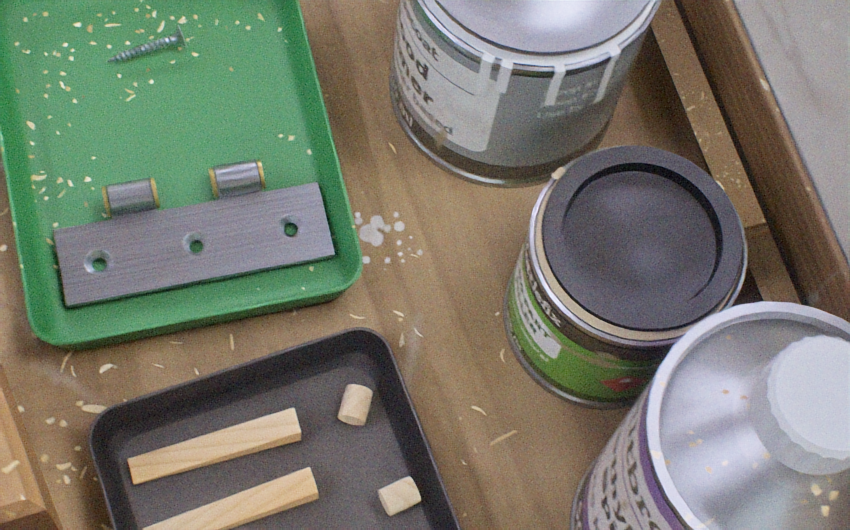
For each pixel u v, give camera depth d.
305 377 0.538
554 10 0.502
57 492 0.518
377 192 0.573
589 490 0.499
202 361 0.541
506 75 0.500
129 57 0.579
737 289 0.492
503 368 0.549
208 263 0.548
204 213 0.555
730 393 0.404
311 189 0.563
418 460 0.522
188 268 0.547
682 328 0.484
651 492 0.417
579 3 0.504
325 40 0.597
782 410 0.376
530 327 0.521
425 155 0.579
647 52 0.608
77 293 0.539
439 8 0.500
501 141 0.544
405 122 0.580
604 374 0.512
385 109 0.588
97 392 0.533
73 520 0.515
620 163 0.500
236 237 0.553
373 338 0.529
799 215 0.523
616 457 0.455
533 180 0.576
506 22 0.500
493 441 0.538
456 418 0.540
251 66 0.588
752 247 1.203
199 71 0.585
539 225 0.495
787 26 0.534
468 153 0.559
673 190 0.503
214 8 0.597
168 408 0.523
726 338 0.422
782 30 0.534
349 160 0.577
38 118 0.572
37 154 0.565
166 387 0.536
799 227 0.525
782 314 0.428
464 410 0.542
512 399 0.545
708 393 0.409
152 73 0.583
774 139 0.528
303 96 0.580
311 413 0.535
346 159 0.578
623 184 0.502
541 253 0.491
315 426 0.533
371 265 0.561
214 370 0.540
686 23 0.728
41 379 0.533
